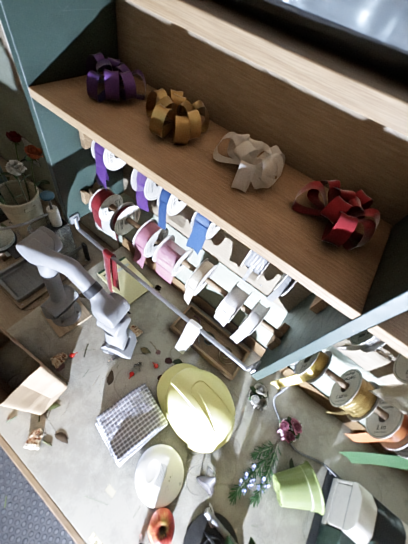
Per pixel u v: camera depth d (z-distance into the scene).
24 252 0.551
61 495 0.694
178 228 0.837
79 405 0.814
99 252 1.269
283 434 0.857
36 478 0.704
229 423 0.743
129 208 0.698
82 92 0.505
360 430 0.887
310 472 0.745
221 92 0.489
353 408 0.533
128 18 0.517
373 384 0.563
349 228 0.346
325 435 0.895
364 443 0.904
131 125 0.470
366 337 0.446
